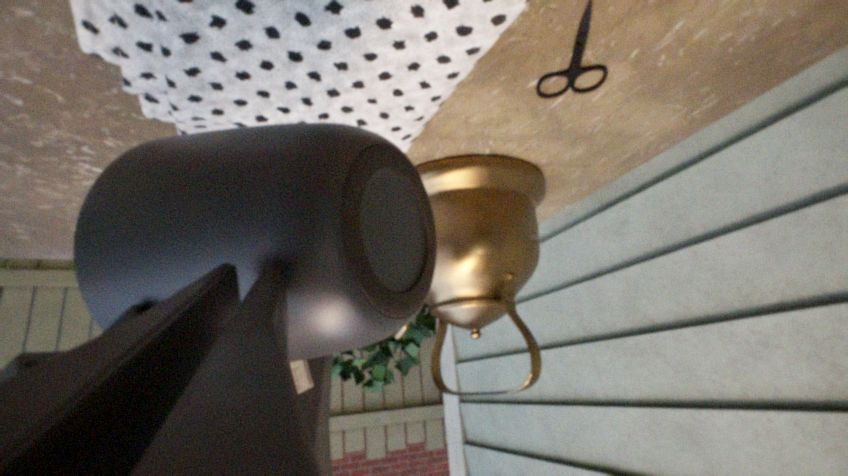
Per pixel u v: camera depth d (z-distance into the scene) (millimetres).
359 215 109
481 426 1316
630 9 307
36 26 279
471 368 1373
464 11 248
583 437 925
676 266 734
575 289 953
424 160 491
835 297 545
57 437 50
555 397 1020
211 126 364
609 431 858
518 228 495
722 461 660
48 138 394
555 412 1001
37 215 543
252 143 116
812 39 352
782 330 587
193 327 80
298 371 178
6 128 375
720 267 669
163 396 71
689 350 709
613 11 307
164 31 246
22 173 447
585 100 407
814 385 560
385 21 258
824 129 553
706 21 324
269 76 294
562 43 333
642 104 421
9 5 263
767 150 612
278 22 252
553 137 466
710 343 677
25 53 299
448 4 245
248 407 52
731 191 660
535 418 1071
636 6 304
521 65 353
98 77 327
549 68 359
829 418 535
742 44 351
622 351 832
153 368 68
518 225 496
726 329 653
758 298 625
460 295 500
